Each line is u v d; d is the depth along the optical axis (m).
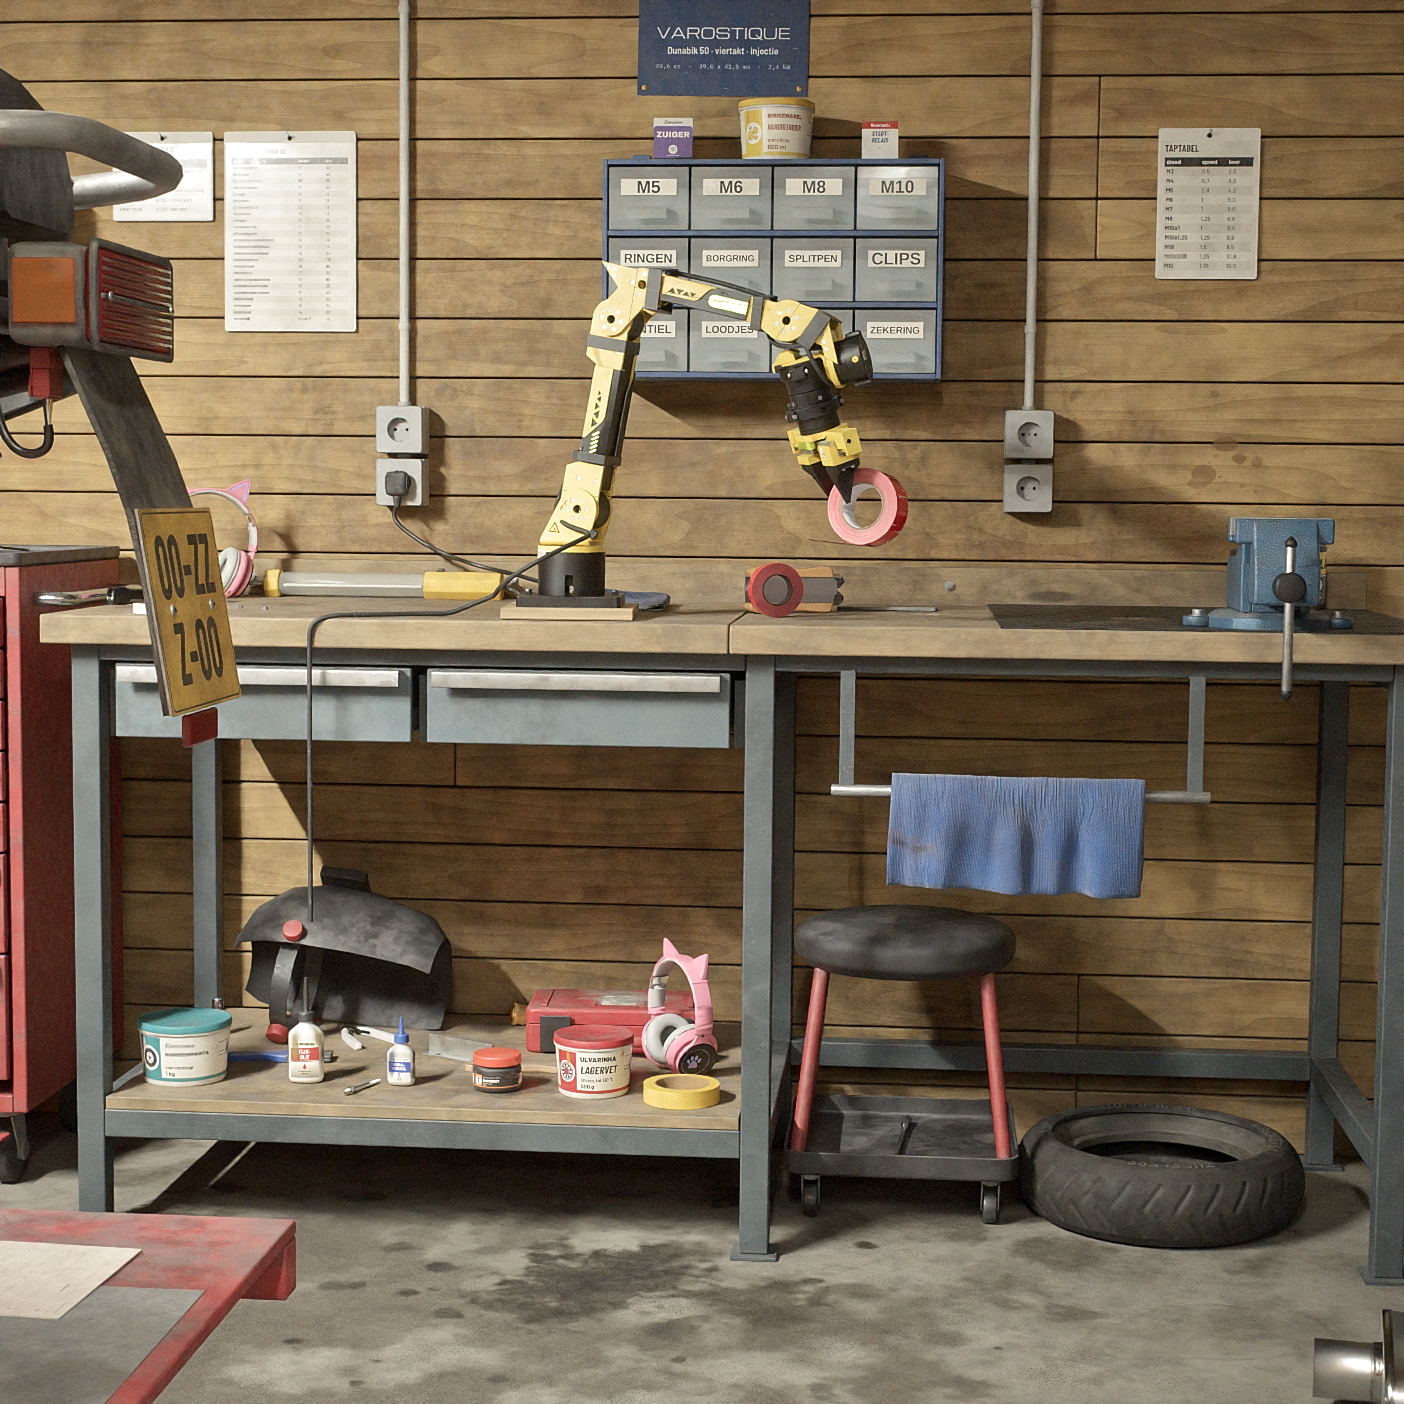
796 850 3.896
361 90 3.851
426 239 3.863
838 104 3.784
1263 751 3.811
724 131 3.804
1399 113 3.709
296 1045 3.458
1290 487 3.773
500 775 3.926
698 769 3.896
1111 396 3.786
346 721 3.310
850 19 3.772
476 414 3.880
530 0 3.815
